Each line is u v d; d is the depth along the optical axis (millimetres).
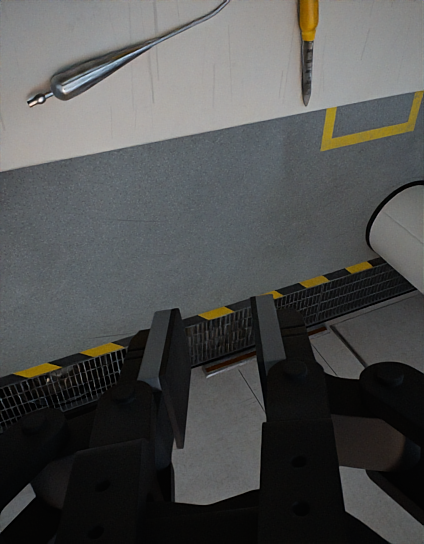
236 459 1947
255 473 1905
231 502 83
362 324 2487
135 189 1583
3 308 1645
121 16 482
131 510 76
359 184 2001
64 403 2181
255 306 141
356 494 1848
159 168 1574
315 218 2013
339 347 2374
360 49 619
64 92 478
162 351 128
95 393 2217
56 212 1516
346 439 104
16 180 1405
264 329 129
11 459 99
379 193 2084
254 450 1976
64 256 1623
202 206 1735
